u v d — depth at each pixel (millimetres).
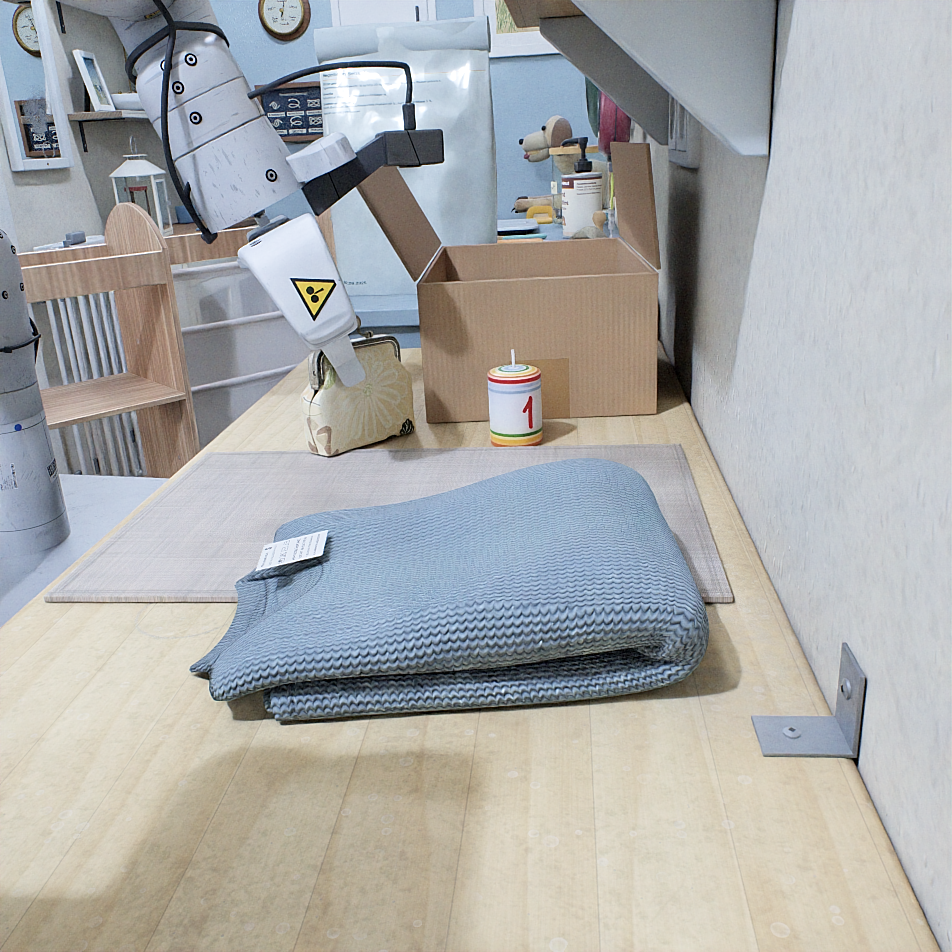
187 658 434
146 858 312
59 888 301
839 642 365
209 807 334
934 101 261
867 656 330
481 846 309
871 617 325
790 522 442
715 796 326
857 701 333
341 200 1146
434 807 328
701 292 722
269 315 2208
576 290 727
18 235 2470
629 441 699
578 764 346
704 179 696
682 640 363
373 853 308
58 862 312
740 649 415
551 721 372
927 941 264
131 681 417
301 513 586
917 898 286
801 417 418
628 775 339
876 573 319
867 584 329
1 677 427
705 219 694
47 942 281
